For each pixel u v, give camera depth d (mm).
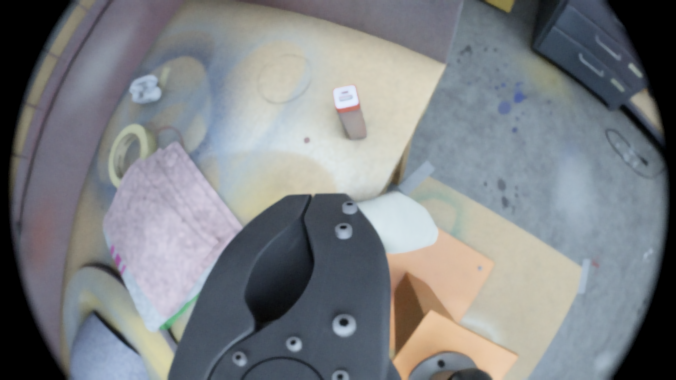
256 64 400
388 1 286
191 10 451
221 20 429
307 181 364
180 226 342
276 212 130
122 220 355
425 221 369
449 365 325
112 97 436
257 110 388
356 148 359
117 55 395
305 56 388
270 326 79
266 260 108
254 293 98
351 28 383
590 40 746
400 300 839
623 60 667
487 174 1123
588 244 990
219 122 397
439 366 332
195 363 68
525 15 1170
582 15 670
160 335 340
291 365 69
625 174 975
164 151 394
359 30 381
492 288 1056
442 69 354
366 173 353
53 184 366
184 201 364
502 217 1087
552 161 1074
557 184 1058
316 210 129
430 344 351
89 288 378
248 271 97
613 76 792
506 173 1109
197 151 397
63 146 364
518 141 1114
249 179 377
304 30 395
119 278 375
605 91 912
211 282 93
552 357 946
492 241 1082
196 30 437
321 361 69
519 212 1079
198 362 69
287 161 371
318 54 385
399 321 661
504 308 1033
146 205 350
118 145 406
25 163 281
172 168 384
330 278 92
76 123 376
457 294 1068
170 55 440
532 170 1088
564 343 944
